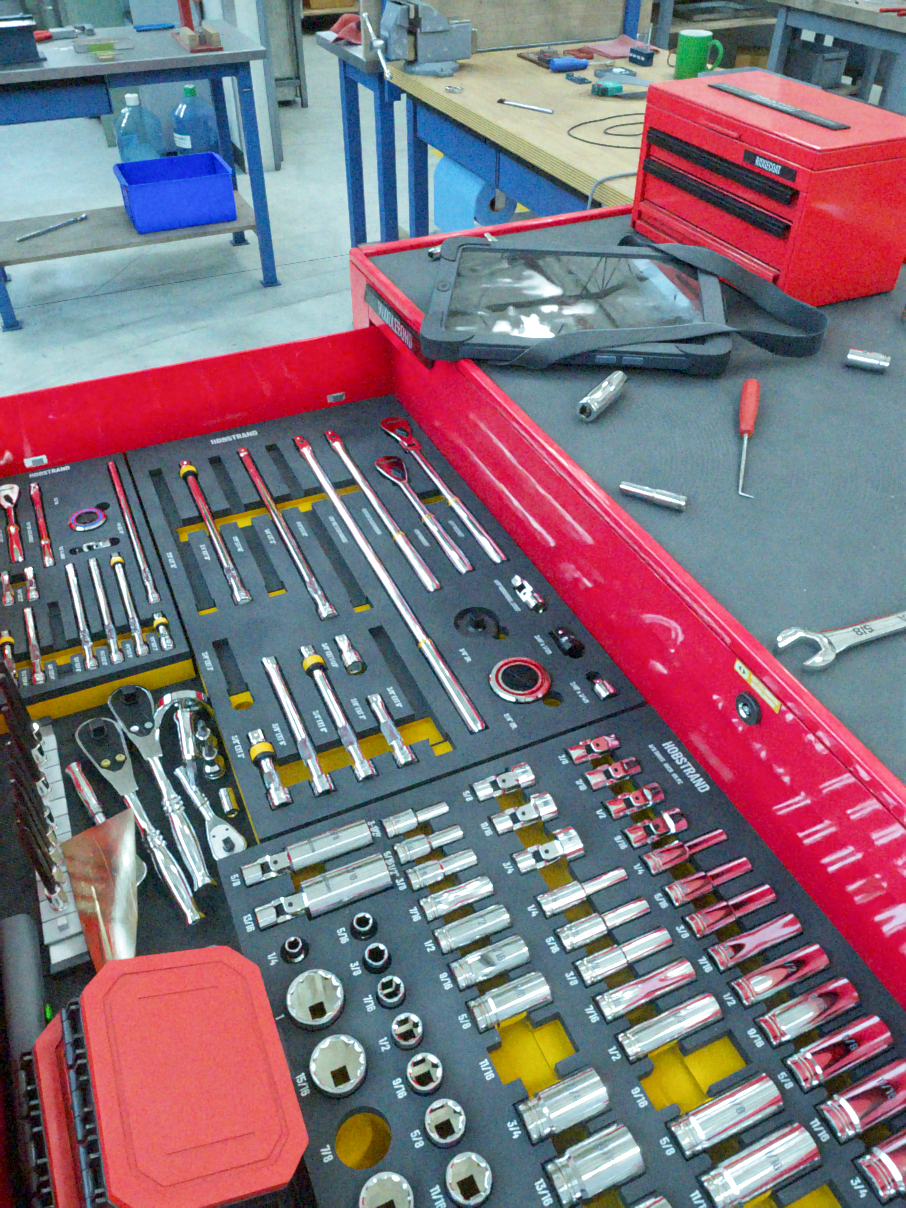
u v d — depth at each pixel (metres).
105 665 0.766
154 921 0.626
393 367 1.087
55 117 2.948
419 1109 0.506
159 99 4.641
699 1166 0.485
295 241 3.917
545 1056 0.542
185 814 0.677
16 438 0.961
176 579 0.851
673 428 0.772
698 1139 0.489
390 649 0.792
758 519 0.674
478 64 2.386
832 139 0.851
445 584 0.844
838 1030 0.534
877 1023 0.533
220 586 0.843
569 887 0.602
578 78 2.210
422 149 2.495
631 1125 0.500
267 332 3.250
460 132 2.221
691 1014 0.539
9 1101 0.540
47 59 2.912
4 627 0.802
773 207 0.907
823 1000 0.544
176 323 3.307
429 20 2.228
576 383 0.831
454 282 0.910
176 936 0.618
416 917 0.593
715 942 0.580
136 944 0.614
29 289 3.539
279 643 0.786
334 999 0.564
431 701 0.735
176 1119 0.448
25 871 0.656
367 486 0.959
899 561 0.637
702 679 0.618
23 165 4.738
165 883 0.632
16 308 3.415
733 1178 0.472
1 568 0.863
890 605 0.602
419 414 1.048
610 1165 0.476
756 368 0.852
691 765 0.686
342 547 0.886
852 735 0.509
